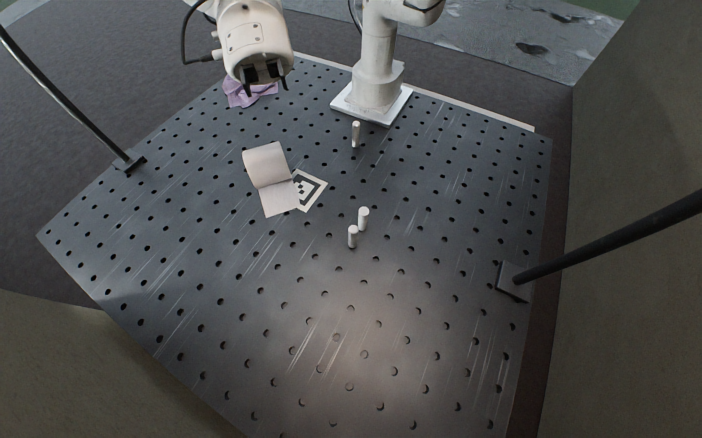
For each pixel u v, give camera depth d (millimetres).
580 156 1425
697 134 712
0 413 148
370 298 413
